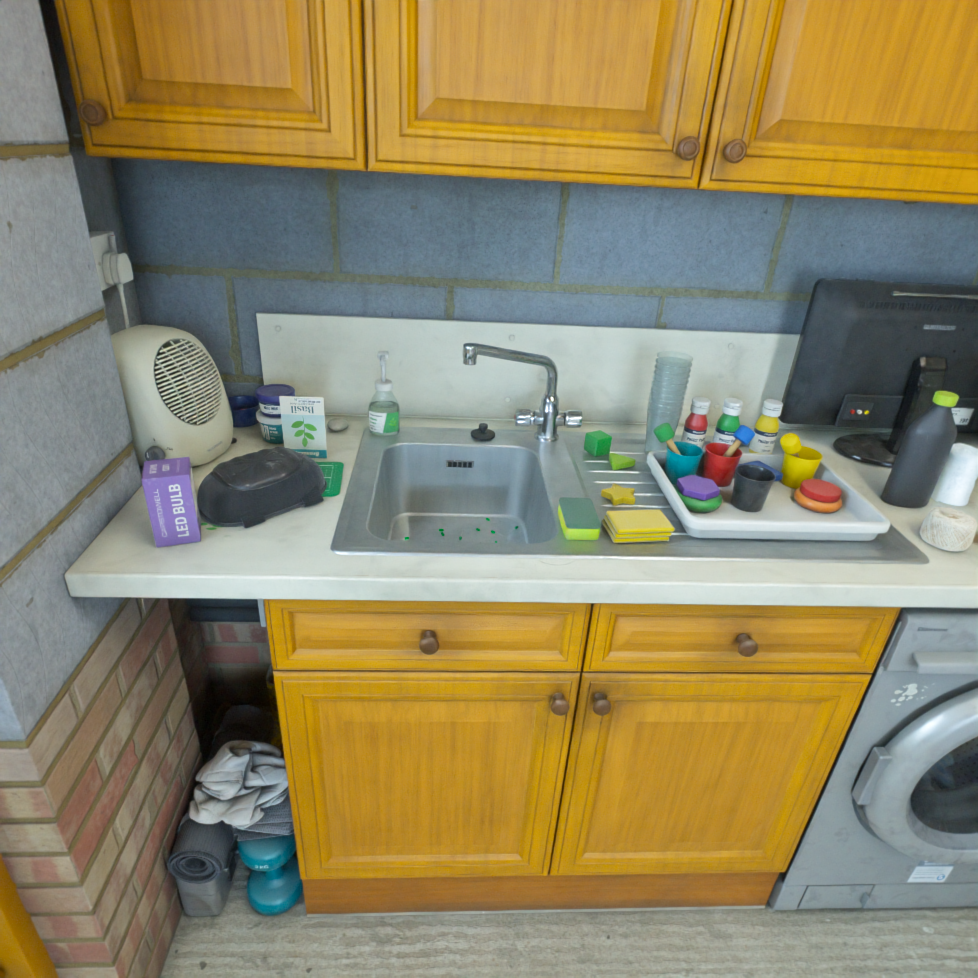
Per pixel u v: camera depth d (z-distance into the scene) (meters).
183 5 0.863
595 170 0.977
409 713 1.105
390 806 1.210
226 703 1.819
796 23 0.907
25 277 0.817
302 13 0.879
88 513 0.977
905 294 1.273
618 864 1.323
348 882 1.342
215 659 1.798
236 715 1.541
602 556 1.017
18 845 0.932
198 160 0.951
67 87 1.078
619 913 1.431
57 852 0.949
